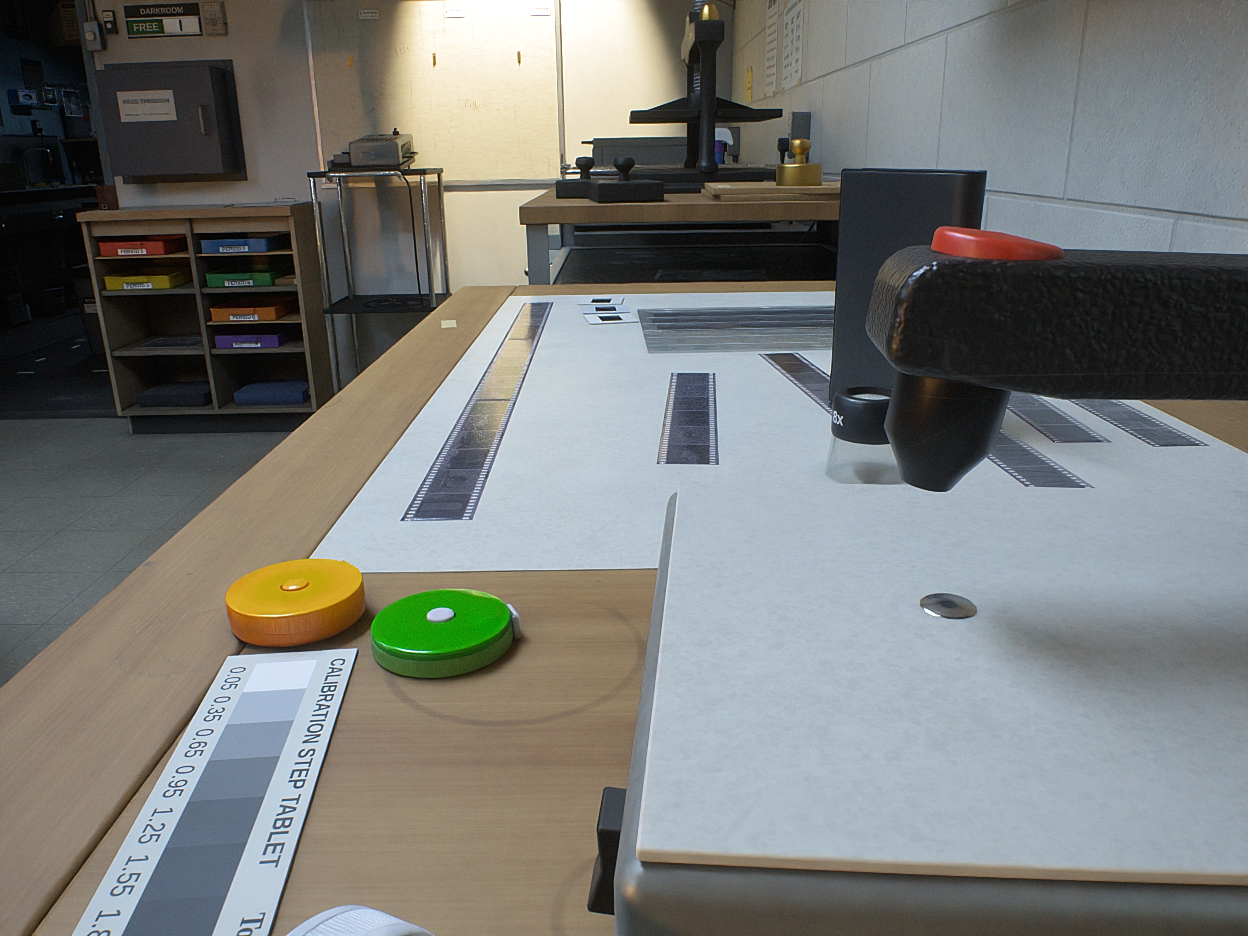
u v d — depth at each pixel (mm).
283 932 209
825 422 598
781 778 169
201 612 359
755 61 3003
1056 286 187
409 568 397
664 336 882
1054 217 943
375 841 238
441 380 725
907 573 250
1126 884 147
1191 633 216
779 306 1042
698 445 556
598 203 1265
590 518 448
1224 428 573
